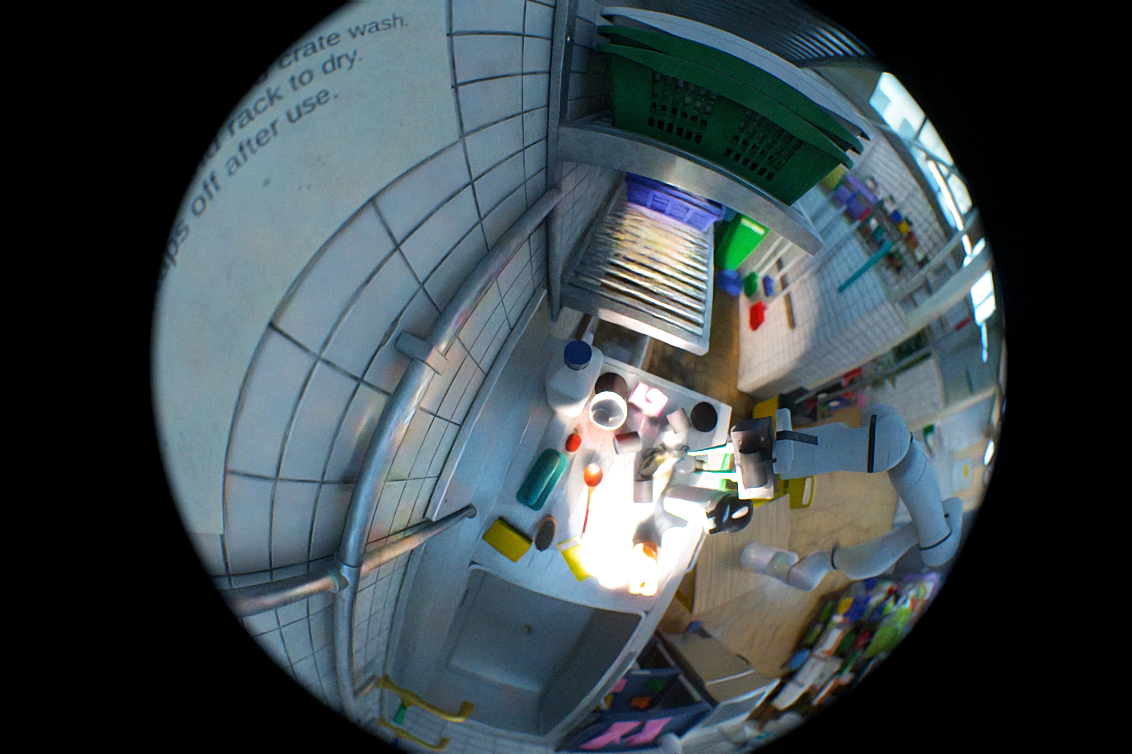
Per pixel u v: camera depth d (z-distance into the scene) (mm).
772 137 145
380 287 139
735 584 487
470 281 213
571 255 653
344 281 105
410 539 226
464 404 365
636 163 241
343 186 68
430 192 141
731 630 823
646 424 611
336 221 77
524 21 61
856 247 604
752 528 573
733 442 307
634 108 199
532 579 431
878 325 544
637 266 619
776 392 1419
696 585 496
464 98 102
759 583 477
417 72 51
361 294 124
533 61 117
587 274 590
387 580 199
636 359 1412
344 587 80
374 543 178
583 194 505
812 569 260
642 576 417
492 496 505
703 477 563
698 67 104
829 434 197
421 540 247
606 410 606
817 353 930
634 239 668
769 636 705
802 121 94
